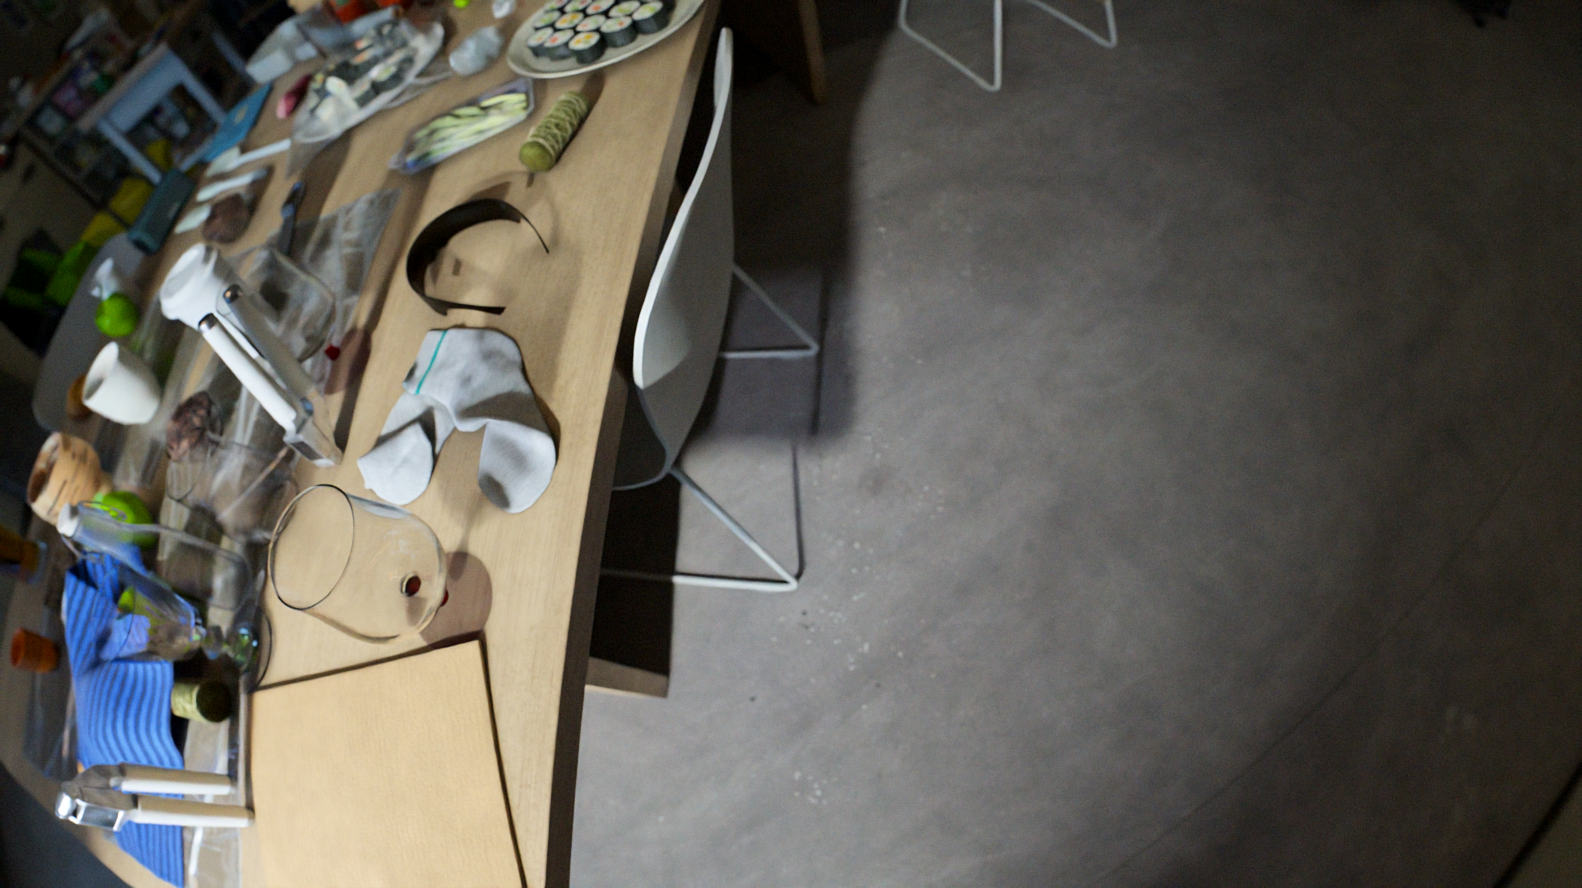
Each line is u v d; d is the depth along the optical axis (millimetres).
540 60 743
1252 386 1217
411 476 499
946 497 1226
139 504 522
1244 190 1430
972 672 1090
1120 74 1662
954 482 1236
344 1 951
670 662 1172
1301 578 1046
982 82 1681
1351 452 1121
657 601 1223
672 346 595
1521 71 1563
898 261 1465
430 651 445
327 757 414
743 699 1127
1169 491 1161
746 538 1008
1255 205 1406
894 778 1035
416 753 409
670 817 1054
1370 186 1390
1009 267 1418
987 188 1524
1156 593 1090
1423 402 1129
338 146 782
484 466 500
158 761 413
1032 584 1136
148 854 385
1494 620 909
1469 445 1066
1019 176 1529
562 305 560
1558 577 895
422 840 381
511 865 369
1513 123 1441
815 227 1541
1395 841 800
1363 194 1381
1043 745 1019
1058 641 1087
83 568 455
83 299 774
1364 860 803
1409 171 1397
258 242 724
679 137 674
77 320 763
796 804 1039
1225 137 1514
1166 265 1366
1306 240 1344
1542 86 1518
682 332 610
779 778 1061
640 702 1148
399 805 393
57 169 2315
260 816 397
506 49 795
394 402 548
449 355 552
